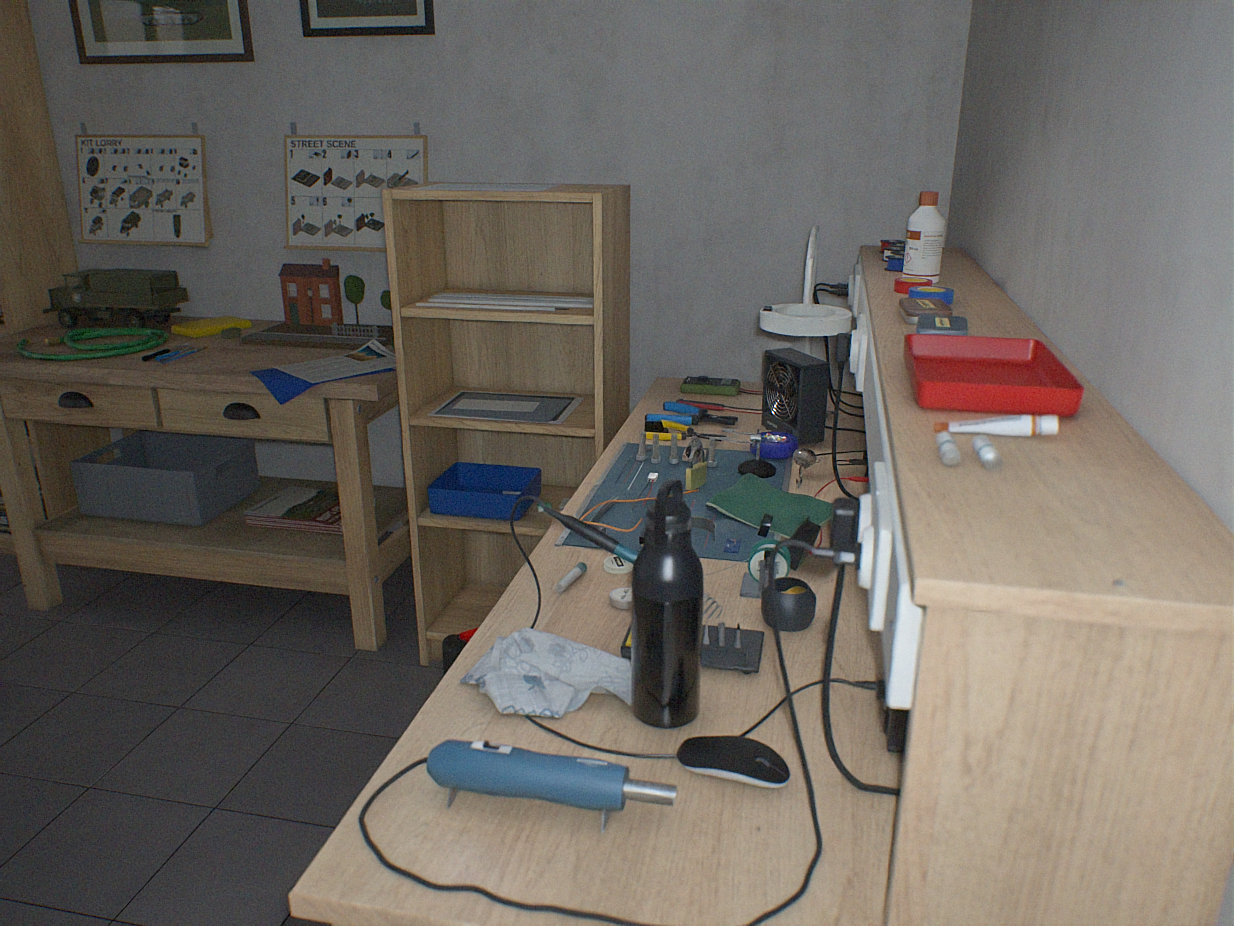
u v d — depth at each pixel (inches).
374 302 112.55
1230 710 22.68
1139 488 28.41
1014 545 24.62
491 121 102.54
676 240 102.48
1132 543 24.73
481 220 92.73
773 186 98.49
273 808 77.60
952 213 92.37
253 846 73.54
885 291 60.99
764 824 33.49
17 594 112.70
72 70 111.09
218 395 94.13
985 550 24.34
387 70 103.15
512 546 104.14
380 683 94.80
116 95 110.93
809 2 92.15
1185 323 30.50
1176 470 30.34
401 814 34.00
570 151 101.79
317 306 108.85
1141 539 24.96
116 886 69.72
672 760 36.84
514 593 49.85
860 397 84.91
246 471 113.47
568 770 33.30
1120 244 37.97
